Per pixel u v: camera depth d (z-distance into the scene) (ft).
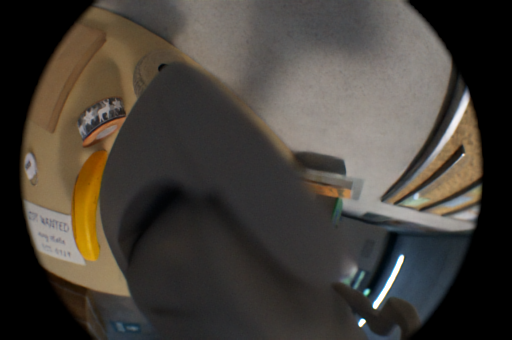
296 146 1.308
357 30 0.179
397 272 3.802
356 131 0.681
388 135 0.525
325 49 0.326
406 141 0.447
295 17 0.243
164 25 0.318
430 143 0.285
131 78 0.382
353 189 1.784
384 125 0.489
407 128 0.378
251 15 0.279
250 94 0.807
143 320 1.993
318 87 0.537
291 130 1.059
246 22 0.316
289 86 0.618
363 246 4.920
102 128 0.257
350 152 0.937
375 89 0.354
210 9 0.258
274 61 0.491
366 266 4.276
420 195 0.660
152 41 0.369
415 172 0.496
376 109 0.443
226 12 0.274
